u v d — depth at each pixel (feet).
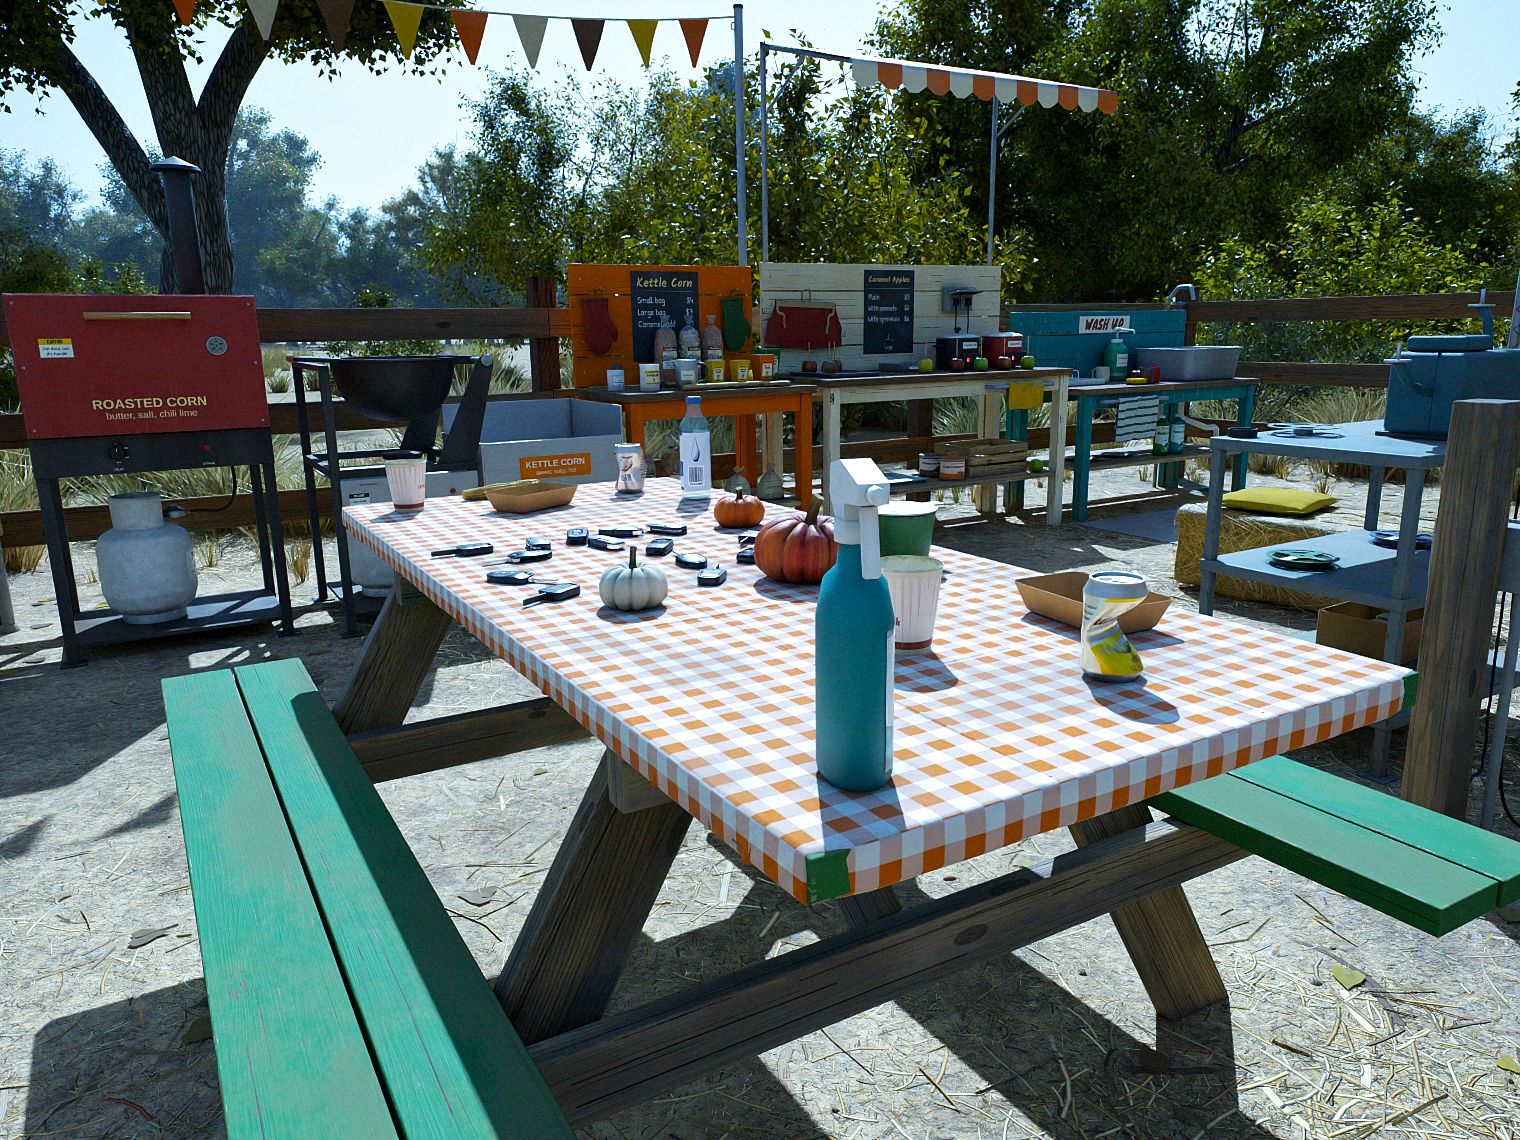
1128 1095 5.235
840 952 4.080
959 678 3.646
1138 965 5.619
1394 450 8.456
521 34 15.455
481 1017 3.531
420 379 13.434
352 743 6.244
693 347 16.771
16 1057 5.663
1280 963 6.280
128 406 11.874
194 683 6.926
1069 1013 5.848
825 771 2.814
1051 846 7.685
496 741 6.697
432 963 3.834
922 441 20.783
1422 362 9.035
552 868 3.773
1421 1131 5.002
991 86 16.161
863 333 18.880
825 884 2.481
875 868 2.539
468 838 7.939
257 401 12.511
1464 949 6.408
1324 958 6.326
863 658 2.671
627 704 3.445
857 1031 5.721
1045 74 65.199
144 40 58.698
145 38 59.653
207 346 12.132
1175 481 23.602
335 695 11.084
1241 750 3.199
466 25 15.052
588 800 3.764
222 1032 3.490
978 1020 5.798
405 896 4.286
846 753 2.742
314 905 4.241
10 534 13.608
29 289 45.317
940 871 7.357
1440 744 7.311
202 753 5.780
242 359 12.351
